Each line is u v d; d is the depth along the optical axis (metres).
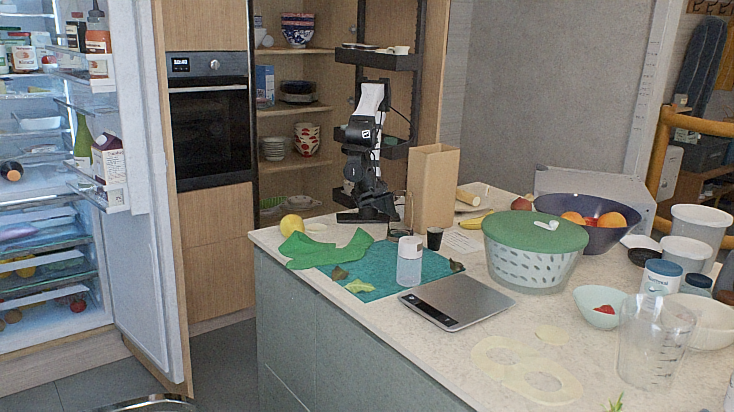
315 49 2.835
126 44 1.605
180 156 2.545
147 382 2.349
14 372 2.227
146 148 1.727
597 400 0.945
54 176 2.280
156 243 1.832
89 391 2.281
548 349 1.086
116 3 1.558
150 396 1.029
